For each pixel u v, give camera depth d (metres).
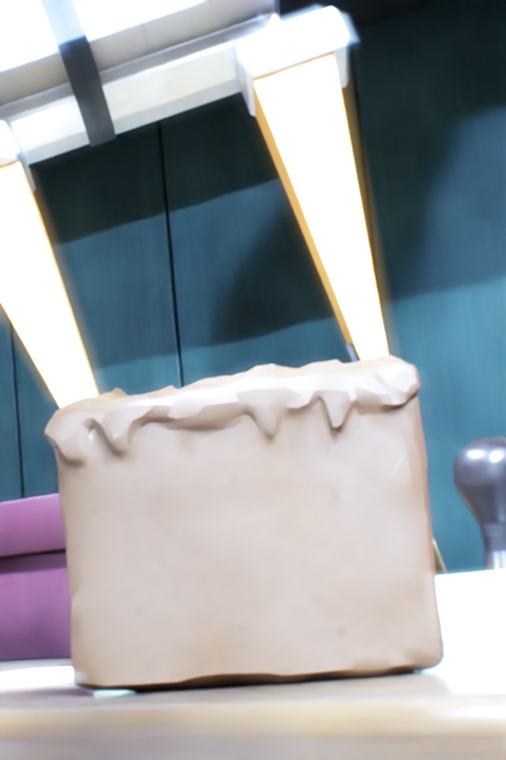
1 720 0.325
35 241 0.404
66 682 0.418
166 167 0.838
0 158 0.409
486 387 0.697
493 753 0.246
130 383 0.845
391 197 0.738
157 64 0.417
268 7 0.415
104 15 0.403
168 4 0.402
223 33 0.418
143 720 0.297
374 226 0.743
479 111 0.709
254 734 0.278
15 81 0.409
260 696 0.296
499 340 0.694
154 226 0.840
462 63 0.716
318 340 0.762
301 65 0.412
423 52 0.731
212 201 0.814
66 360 0.395
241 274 0.798
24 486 0.896
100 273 0.866
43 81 0.413
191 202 0.824
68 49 0.401
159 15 0.402
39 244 0.404
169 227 0.836
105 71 0.418
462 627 0.449
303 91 0.410
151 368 0.835
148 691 0.344
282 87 0.411
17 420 0.906
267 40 0.412
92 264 0.870
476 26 0.712
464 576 0.451
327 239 0.398
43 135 0.429
